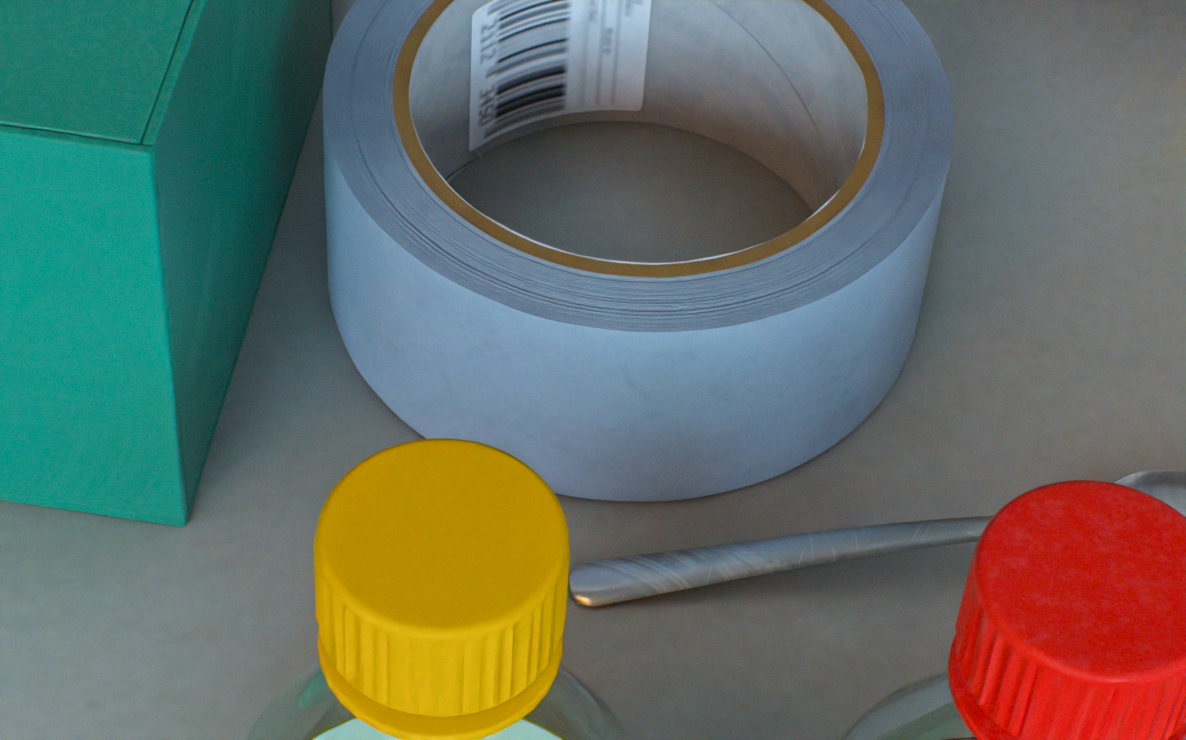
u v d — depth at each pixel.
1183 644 0.317
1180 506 0.507
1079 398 0.524
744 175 0.557
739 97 0.552
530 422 0.490
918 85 0.510
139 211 0.437
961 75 0.578
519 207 0.549
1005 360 0.529
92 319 0.457
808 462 0.511
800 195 0.554
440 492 0.326
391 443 0.509
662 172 0.557
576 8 0.541
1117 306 0.539
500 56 0.541
